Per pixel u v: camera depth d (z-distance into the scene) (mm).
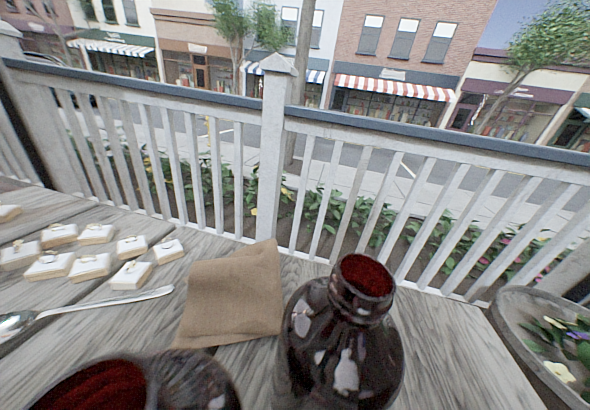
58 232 233
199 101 830
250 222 1557
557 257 1477
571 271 806
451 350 189
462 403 155
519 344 552
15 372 135
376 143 746
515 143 632
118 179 1865
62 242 233
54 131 1164
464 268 898
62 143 1121
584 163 614
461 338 201
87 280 200
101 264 203
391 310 218
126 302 182
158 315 180
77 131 1068
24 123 1080
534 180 688
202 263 175
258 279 180
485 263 1471
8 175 1385
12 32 939
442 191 792
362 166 800
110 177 1171
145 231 273
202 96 792
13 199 293
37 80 967
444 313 224
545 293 739
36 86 988
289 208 1836
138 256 245
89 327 164
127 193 1182
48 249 226
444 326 210
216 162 947
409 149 730
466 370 176
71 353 148
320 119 731
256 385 147
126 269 193
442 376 169
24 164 1287
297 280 236
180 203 1119
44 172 1179
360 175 818
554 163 651
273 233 1081
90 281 200
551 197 718
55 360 143
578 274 783
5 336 150
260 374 153
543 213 732
